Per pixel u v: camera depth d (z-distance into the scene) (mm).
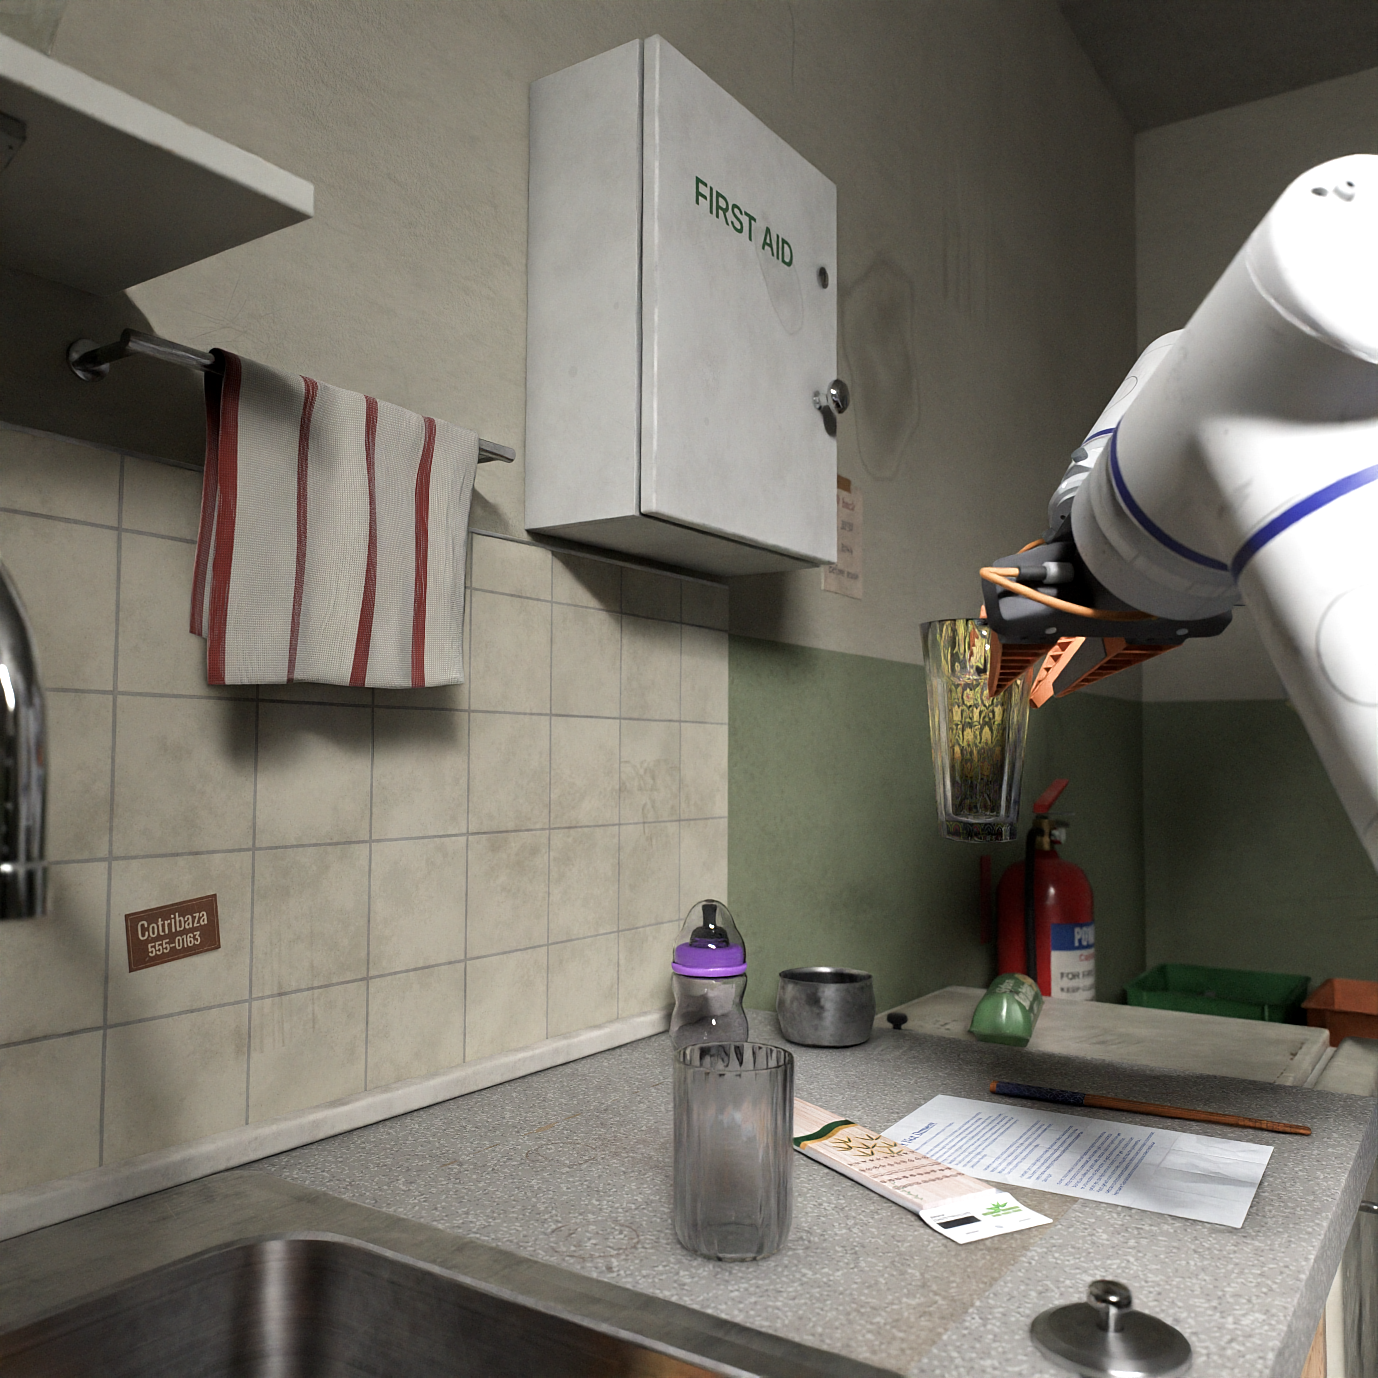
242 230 642
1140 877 2742
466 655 976
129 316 753
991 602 635
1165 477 501
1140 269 2843
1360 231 414
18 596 438
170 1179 729
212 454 741
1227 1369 520
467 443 898
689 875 1232
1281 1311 576
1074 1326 542
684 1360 527
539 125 1059
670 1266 623
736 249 1083
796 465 1165
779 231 1149
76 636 711
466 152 1003
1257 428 449
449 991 952
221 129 811
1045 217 2286
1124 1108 900
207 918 776
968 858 1884
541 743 1049
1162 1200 719
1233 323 444
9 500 681
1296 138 2665
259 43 838
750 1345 534
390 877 905
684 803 1227
